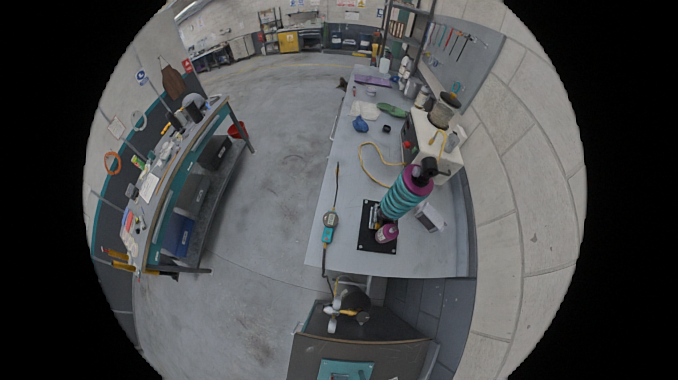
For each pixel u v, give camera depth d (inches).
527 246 7.21
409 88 34.01
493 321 7.59
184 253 37.88
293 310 42.98
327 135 76.01
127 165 33.86
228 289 43.84
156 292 34.39
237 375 25.45
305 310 43.25
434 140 17.84
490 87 12.76
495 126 13.52
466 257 16.68
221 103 39.32
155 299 32.21
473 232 17.26
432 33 25.59
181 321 31.93
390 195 13.66
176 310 33.85
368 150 27.16
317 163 68.42
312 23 119.30
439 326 16.53
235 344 33.45
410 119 22.83
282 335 38.19
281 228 55.79
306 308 43.60
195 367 20.36
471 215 18.51
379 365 14.50
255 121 82.12
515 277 7.53
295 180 64.59
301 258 51.39
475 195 18.22
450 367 8.72
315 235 20.70
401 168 25.72
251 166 67.58
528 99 6.30
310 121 80.80
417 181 10.52
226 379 22.48
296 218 57.66
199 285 42.37
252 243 52.68
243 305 41.86
